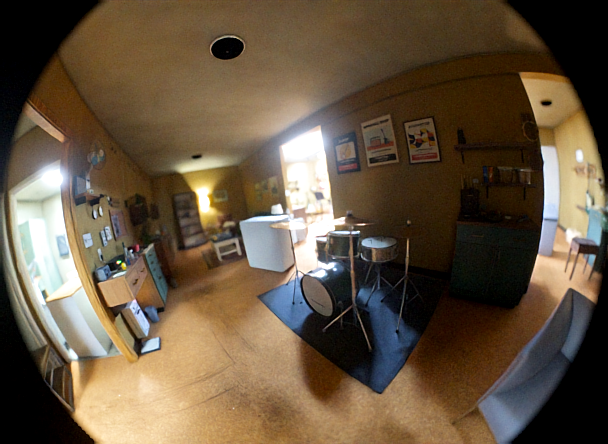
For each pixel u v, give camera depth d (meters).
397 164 1.933
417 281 1.830
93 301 0.675
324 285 1.441
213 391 0.785
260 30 0.779
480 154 1.112
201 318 1.686
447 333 0.970
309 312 1.708
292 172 7.662
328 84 1.783
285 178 4.035
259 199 5.309
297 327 1.501
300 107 2.413
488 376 0.411
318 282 1.532
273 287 2.332
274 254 2.754
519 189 0.833
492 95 0.748
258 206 5.548
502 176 0.894
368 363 0.969
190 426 0.440
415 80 1.332
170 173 4.637
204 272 3.068
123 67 0.517
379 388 0.738
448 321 1.086
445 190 1.539
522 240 0.686
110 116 0.961
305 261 3.097
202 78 1.196
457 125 1.211
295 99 2.124
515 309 0.733
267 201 4.948
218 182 5.779
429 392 0.568
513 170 0.848
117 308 0.914
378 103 1.847
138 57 0.530
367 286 1.999
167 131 2.025
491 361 0.498
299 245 4.059
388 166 2.038
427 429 0.324
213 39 0.740
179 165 4.112
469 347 0.732
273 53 1.103
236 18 0.594
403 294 1.280
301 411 0.671
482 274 1.053
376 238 1.781
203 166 5.069
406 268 1.309
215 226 5.360
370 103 1.915
